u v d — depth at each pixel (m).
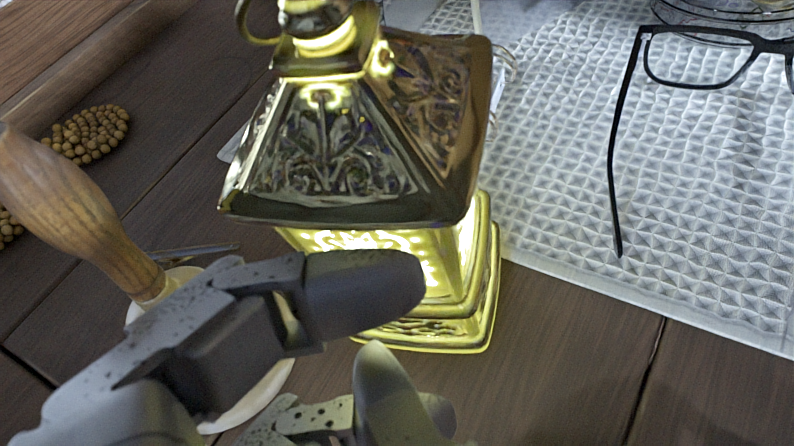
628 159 0.306
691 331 0.244
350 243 0.194
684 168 0.294
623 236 0.277
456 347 0.253
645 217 0.281
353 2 0.164
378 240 0.188
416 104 0.164
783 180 0.277
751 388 0.225
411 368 0.260
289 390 0.266
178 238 0.344
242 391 0.138
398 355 0.266
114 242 0.200
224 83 0.439
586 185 0.301
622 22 0.379
